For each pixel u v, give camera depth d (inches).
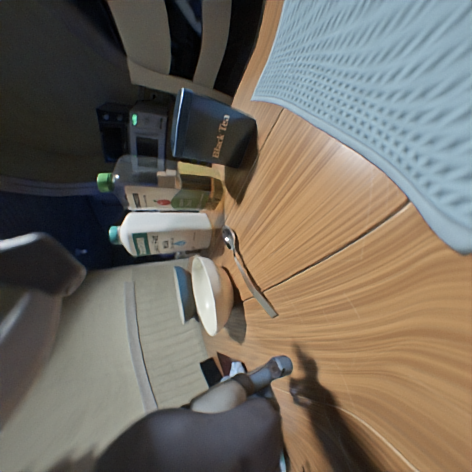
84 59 22.91
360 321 3.48
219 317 8.21
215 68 8.63
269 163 6.27
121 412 13.47
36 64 22.67
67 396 12.70
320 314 4.68
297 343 5.64
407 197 2.36
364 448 3.06
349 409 3.28
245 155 7.84
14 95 24.33
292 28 3.73
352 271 3.72
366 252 3.36
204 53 7.39
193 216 13.66
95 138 34.51
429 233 2.01
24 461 11.26
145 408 14.35
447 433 2.08
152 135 32.28
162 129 33.22
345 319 3.89
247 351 9.77
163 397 16.87
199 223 13.17
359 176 3.30
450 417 2.02
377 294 3.11
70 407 12.48
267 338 7.52
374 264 3.19
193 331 25.91
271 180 6.29
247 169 7.81
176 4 74.08
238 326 10.69
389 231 2.83
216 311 8.02
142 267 28.39
